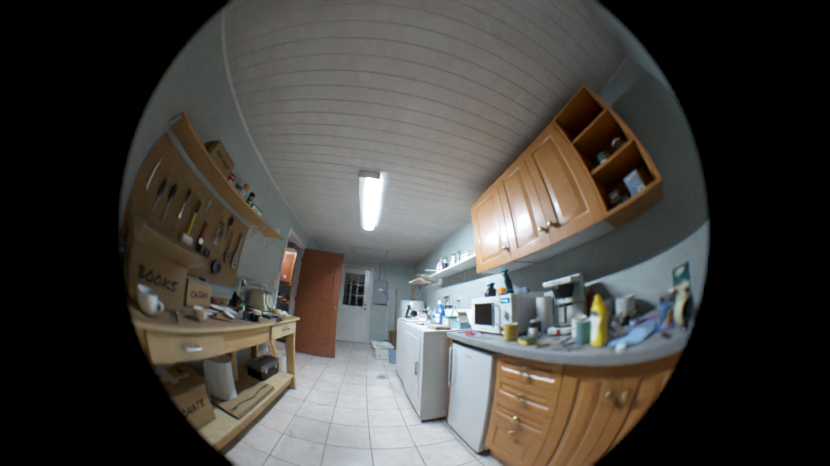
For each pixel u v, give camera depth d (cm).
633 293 40.2
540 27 32.6
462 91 86.6
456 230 277.9
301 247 300.2
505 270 116.3
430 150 136.2
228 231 96.6
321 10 31.7
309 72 68.7
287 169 151.1
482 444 48.8
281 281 368.9
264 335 83.5
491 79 75.3
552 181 83.7
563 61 46.3
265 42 36.6
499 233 132.6
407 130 118.6
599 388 18.4
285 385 96.0
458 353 108.9
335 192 192.7
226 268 95.8
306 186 180.0
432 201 206.4
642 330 15.7
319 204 217.0
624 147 35.1
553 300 91.9
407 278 492.2
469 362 93.5
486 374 74.9
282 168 148.7
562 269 96.9
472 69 71.6
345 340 387.3
